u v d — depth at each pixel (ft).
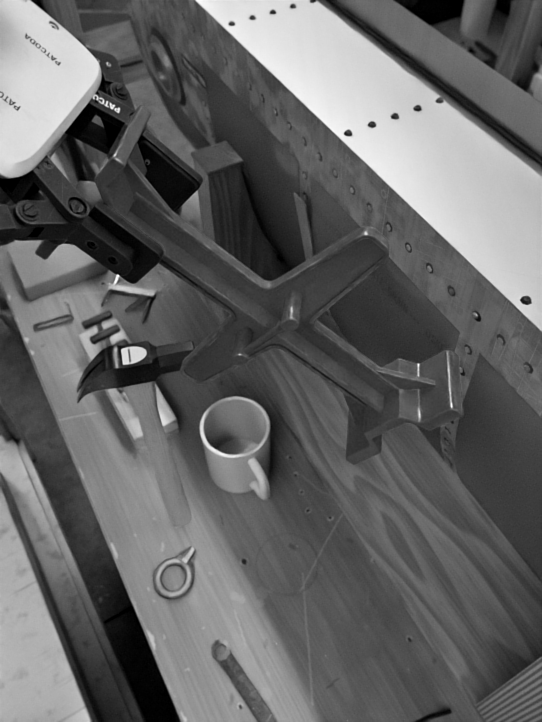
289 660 2.286
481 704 2.088
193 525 2.589
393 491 2.598
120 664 4.538
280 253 2.784
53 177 0.979
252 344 1.241
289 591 2.428
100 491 2.684
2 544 2.952
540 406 1.415
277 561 2.497
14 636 2.713
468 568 2.410
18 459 5.409
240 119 2.271
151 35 2.774
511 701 1.864
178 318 3.236
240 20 2.382
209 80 2.378
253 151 2.295
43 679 2.613
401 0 9.329
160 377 3.023
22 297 3.338
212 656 2.298
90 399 2.957
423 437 2.743
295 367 2.972
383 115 2.009
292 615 2.377
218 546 2.536
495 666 2.209
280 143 2.050
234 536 2.559
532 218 1.718
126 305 3.294
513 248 1.652
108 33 10.613
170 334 3.176
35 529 5.041
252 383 2.994
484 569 2.406
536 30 6.930
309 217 2.105
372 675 2.253
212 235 2.668
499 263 1.622
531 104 1.813
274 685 2.239
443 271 1.529
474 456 1.838
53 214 0.978
